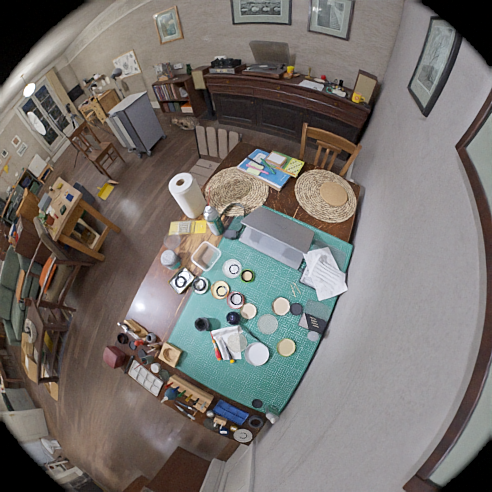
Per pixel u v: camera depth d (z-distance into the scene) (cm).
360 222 94.0
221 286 82.9
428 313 24.2
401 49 43.3
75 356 132.3
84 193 179.9
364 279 62.9
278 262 86.1
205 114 248.3
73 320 147.4
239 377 69.9
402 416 15.6
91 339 141.3
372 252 64.8
